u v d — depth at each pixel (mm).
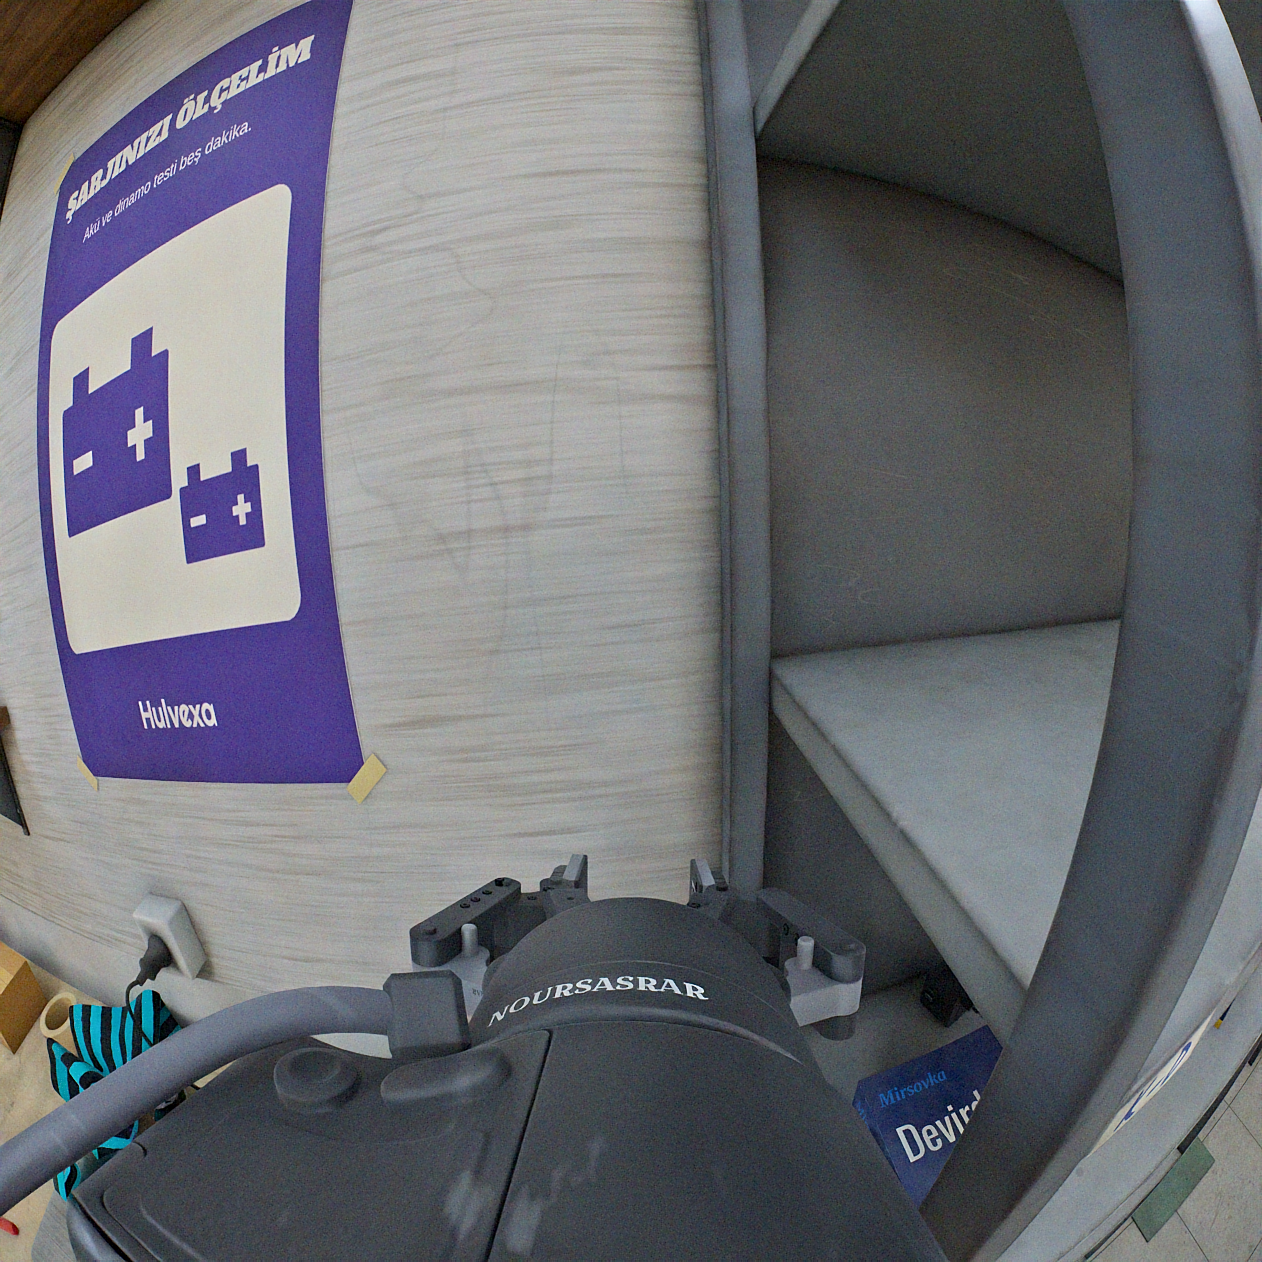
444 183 345
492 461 409
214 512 372
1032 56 165
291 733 430
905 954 585
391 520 406
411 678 439
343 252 344
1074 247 389
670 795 497
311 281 343
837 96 265
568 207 367
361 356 370
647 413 417
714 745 491
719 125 325
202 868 449
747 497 398
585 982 73
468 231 360
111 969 462
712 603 460
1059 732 295
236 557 386
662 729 481
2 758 347
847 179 373
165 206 280
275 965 490
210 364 339
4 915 399
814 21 204
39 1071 253
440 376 386
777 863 517
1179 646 65
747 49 332
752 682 433
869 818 270
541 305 385
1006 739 297
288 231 326
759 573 413
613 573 443
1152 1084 92
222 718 415
